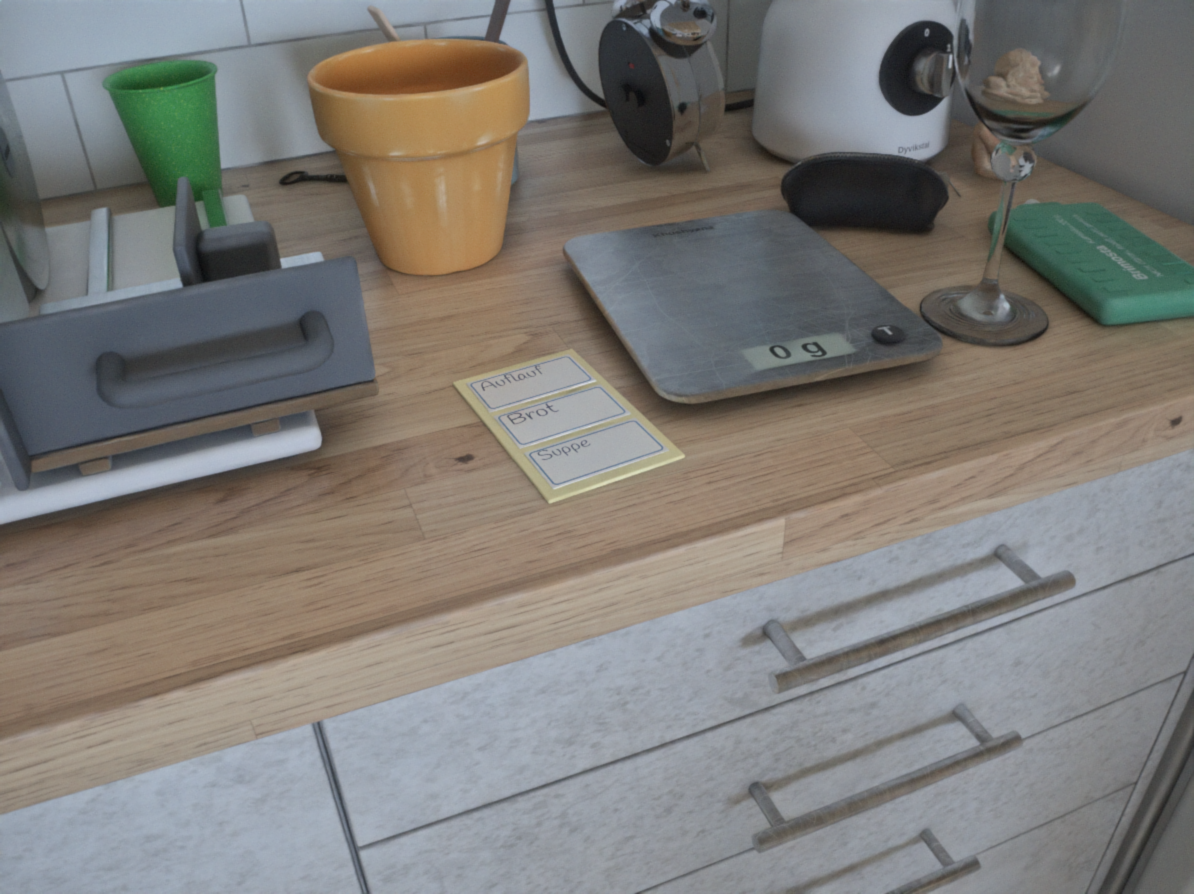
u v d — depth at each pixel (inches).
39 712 15.16
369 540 18.33
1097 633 28.44
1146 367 22.50
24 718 15.07
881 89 30.81
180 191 20.42
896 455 20.01
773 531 18.59
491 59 27.52
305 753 19.33
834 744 26.20
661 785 24.26
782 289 24.50
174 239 18.41
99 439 18.33
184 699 15.58
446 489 19.52
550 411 21.44
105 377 16.81
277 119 34.78
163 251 27.14
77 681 15.67
